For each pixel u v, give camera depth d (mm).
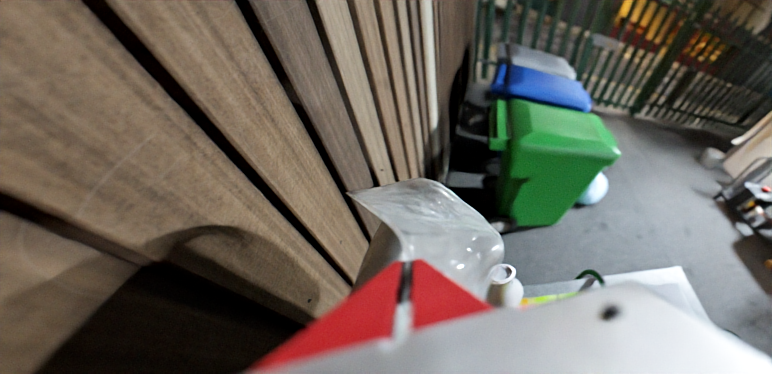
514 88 1348
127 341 152
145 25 140
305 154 291
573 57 3054
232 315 224
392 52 499
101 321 141
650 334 66
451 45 1203
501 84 1344
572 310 74
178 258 169
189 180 175
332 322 79
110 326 144
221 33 185
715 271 1905
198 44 169
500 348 58
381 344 68
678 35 3105
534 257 1464
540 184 1236
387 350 54
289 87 254
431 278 112
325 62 310
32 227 117
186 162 173
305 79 270
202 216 185
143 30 139
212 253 193
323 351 67
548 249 1540
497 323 66
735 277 1931
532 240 1550
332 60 318
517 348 58
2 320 110
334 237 365
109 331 144
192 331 190
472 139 2124
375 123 471
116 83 137
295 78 254
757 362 59
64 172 119
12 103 105
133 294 154
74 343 131
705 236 2207
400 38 539
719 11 3008
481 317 81
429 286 105
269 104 234
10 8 104
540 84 1472
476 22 2490
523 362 54
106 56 133
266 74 230
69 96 120
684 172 3079
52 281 123
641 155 3029
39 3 111
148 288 162
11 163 105
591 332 65
